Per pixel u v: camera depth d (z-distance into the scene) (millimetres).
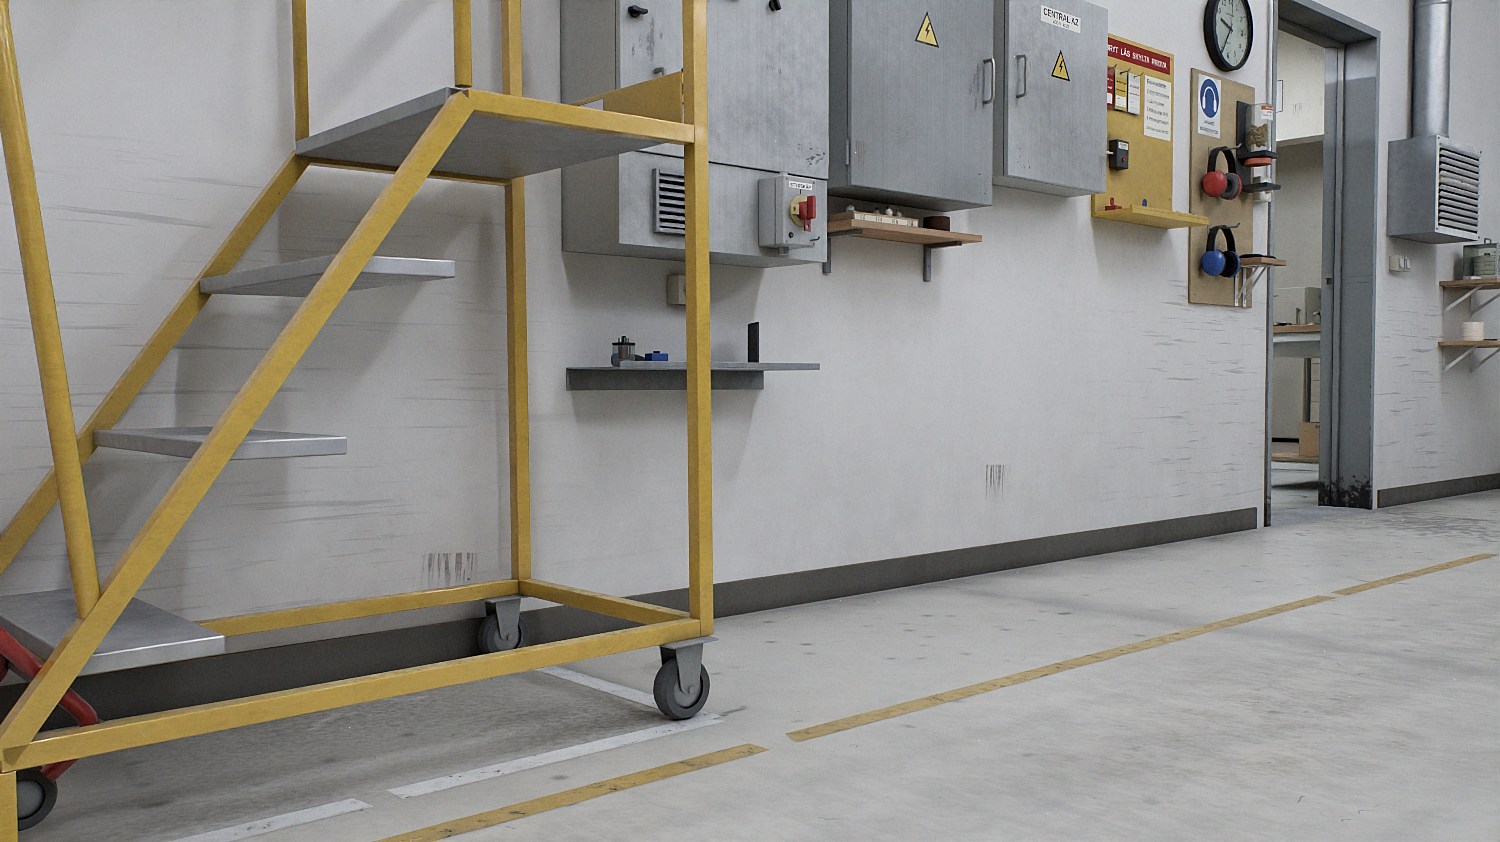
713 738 1983
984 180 3386
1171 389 4394
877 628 2867
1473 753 1906
